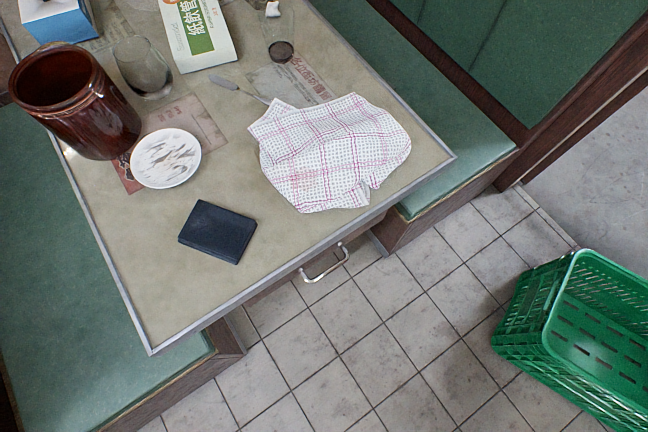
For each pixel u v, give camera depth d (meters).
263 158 0.598
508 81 0.917
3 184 0.928
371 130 0.584
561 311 1.233
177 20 0.695
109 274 0.837
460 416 1.120
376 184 0.577
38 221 0.888
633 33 0.673
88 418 0.722
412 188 0.606
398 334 1.214
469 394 1.144
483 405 1.132
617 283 1.048
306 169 0.567
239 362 1.177
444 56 1.115
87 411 0.726
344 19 1.172
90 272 0.839
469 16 0.910
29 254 0.855
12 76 0.503
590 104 0.938
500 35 0.865
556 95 0.827
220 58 0.686
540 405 1.133
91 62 0.514
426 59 1.106
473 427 1.108
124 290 0.526
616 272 1.011
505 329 1.170
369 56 1.109
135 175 0.579
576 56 0.743
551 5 0.730
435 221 1.283
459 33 0.967
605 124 1.561
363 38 1.139
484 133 0.999
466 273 1.298
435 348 1.198
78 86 0.597
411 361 1.181
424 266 1.308
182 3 0.714
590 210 1.399
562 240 1.350
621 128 1.553
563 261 1.066
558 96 0.824
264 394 1.141
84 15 0.681
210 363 0.879
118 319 0.797
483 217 1.385
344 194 0.572
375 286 1.278
